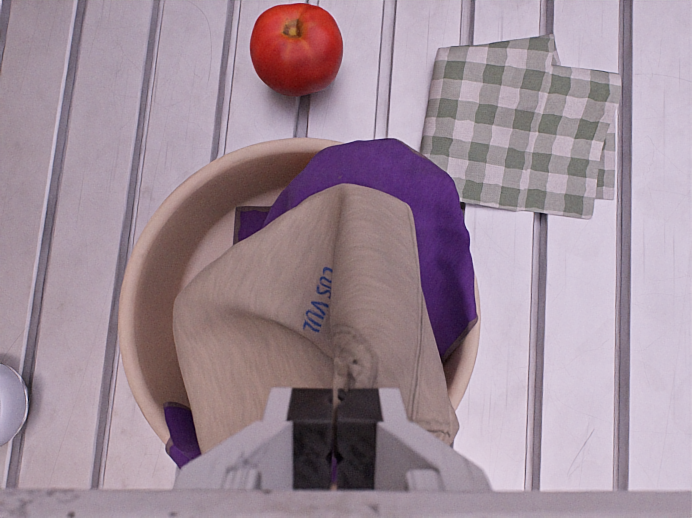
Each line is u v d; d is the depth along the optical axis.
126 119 0.375
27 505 0.064
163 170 0.370
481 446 0.344
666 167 0.364
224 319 0.233
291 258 0.232
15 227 0.367
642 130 0.368
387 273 0.179
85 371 0.354
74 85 0.392
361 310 0.151
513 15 0.380
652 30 0.377
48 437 0.349
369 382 0.124
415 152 0.299
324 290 0.229
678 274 0.355
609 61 0.375
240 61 0.379
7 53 0.383
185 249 0.337
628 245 0.360
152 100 0.377
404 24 0.381
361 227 0.199
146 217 0.366
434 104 0.360
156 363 0.308
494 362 0.350
